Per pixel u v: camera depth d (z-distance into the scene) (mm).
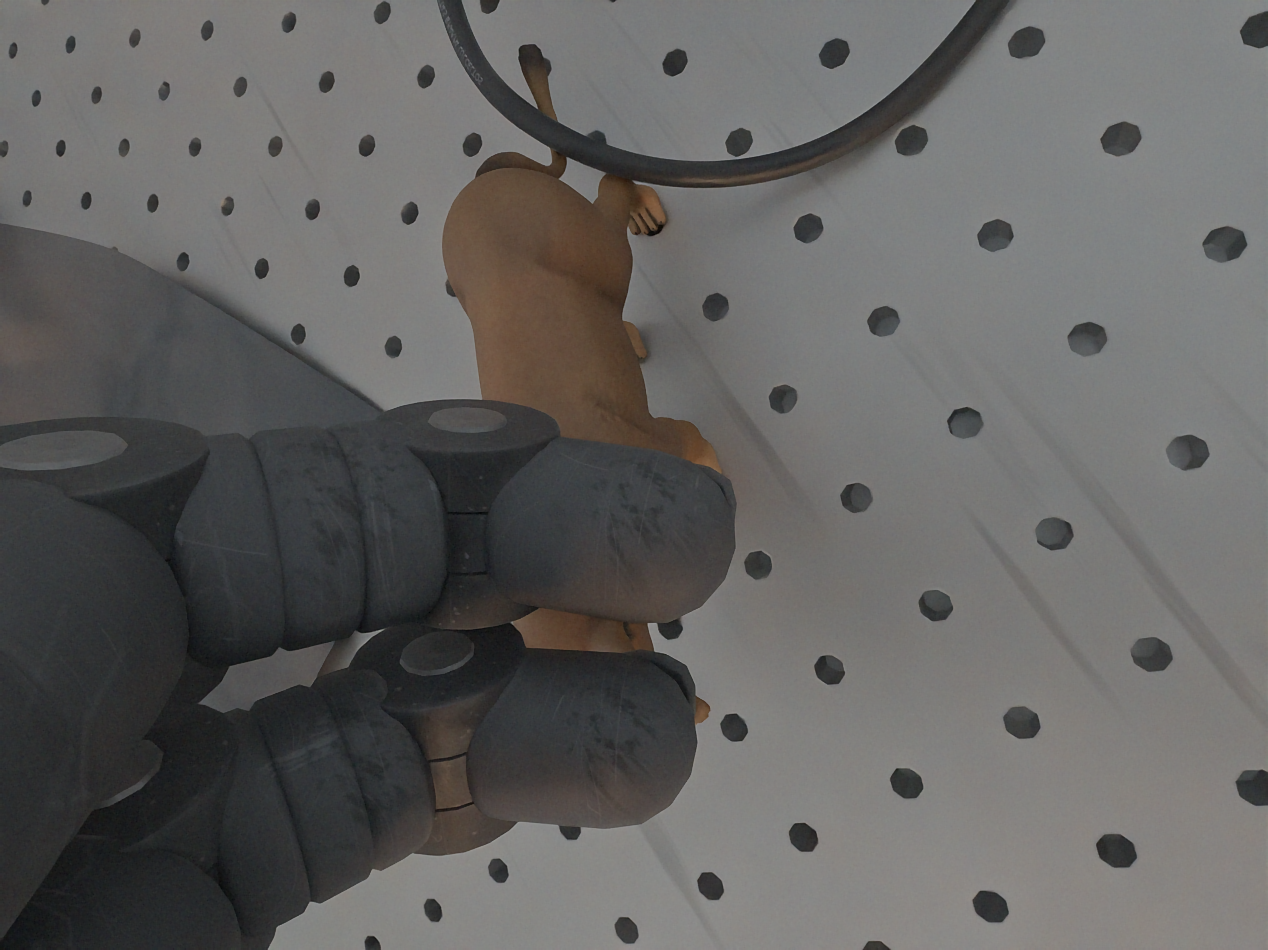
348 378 216
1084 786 141
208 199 241
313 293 222
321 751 75
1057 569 143
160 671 57
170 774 69
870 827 156
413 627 93
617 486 77
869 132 152
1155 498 136
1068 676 142
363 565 72
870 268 157
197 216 243
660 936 175
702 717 146
